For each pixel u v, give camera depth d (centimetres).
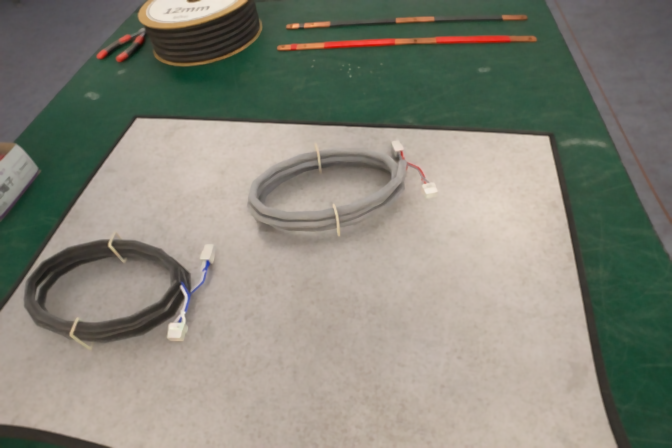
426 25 70.7
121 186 51.6
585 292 35.3
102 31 281.9
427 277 38.4
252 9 72.1
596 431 28.7
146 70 72.1
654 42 194.5
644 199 137.4
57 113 67.1
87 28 289.6
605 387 30.3
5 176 51.8
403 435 30.2
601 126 50.0
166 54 71.0
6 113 225.8
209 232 45.1
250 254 42.5
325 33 72.7
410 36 68.8
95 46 267.1
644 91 173.4
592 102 53.1
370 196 41.3
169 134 57.4
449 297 36.9
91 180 53.1
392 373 33.3
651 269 37.1
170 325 34.5
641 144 153.9
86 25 293.6
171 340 34.4
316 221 41.3
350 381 33.3
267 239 43.5
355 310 37.1
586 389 30.5
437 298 37.0
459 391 31.7
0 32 300.5
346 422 31.3
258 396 33.3
